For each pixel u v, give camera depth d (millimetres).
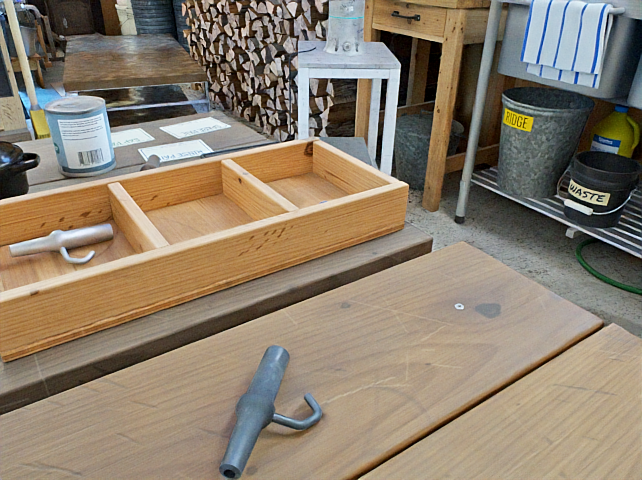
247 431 258
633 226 1685
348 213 485
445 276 412
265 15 2745
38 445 268
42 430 277
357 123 2434
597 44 1370
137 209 460
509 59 1722
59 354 370
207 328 411
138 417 286
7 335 353
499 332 354
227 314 417
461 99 2791
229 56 3199
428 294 390
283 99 2793
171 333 394
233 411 291
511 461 266
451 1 1770
